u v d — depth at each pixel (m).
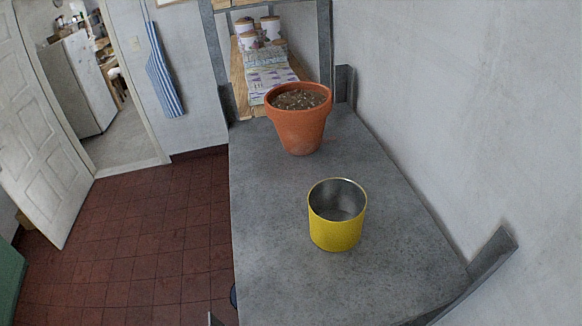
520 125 0.194
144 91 1.948
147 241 1.741
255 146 0.525
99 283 1.451
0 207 1.517
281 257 0.332
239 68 1.094
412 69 0.360
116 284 1.456
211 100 2.148
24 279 1.376
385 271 0.300
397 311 0.258
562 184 0.152
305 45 1.005
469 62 0.244
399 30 0.364
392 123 0.463
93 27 5.184
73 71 2.435
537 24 0.144
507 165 0.219
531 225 0.191
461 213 0.307
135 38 1.661
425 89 0.341
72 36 2.332
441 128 0.324
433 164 0.358
